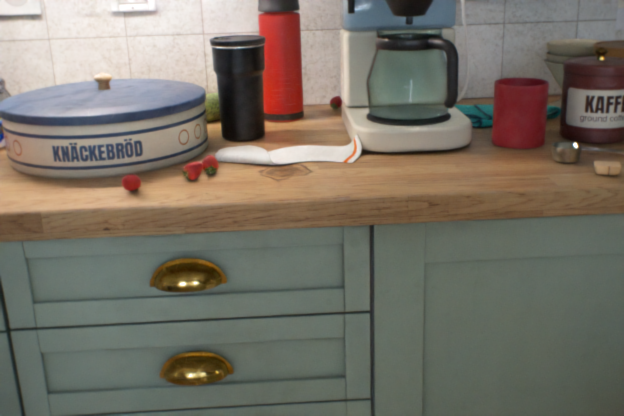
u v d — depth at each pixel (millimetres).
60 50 1453
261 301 1019
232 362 1055
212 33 1459
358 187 974
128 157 1052
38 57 1455
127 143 1046
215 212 932
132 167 1059
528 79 1171
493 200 948
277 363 1059
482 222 1000
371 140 1121
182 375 1021
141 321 1018
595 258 1035
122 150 1046
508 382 1091
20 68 1460
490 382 1089
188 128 1114
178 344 1032
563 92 1179
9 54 1450
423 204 944
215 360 1035
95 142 1032
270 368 1061
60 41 1448
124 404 1058
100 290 1009
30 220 922
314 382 1064
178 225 935
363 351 1052
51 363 1039
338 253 1011
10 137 1080
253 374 1063
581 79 1136
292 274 1017
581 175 997
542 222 1005
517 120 1120
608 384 1102
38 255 979
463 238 1006
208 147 1201
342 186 980
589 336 1074
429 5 1124
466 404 1099
